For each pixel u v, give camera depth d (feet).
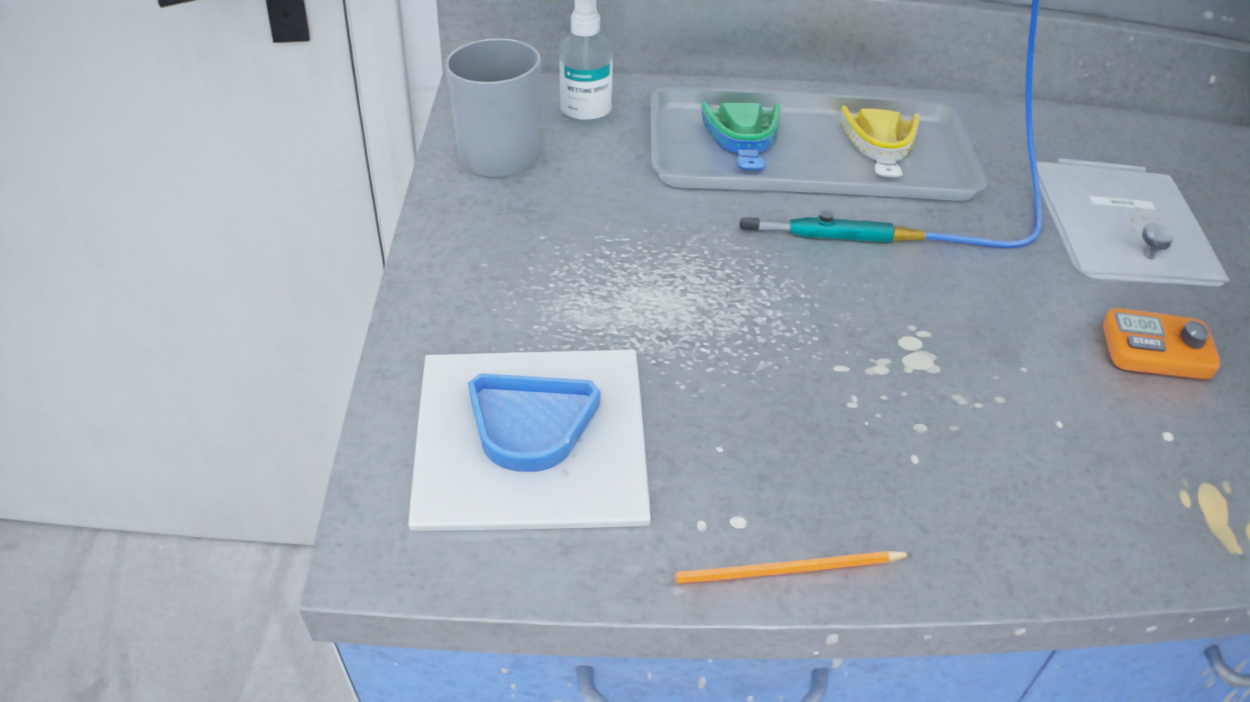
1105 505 2.179
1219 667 2.200
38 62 3.470
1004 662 2.259
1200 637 2.054
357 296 4.302
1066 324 2.591
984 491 2.216
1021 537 2.126
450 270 2.723
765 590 2.052
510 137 2.908
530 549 2.123
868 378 2.455
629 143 3.131
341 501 2.203
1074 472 2.247
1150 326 2.494
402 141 3.689
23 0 3.274
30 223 4.036
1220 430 2.327
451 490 2.194
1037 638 2.028
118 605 5.328
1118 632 2.021
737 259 2.754
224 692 4.996
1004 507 2.184
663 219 2.871
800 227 2.788
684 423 2.359
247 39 3.438
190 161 3.817
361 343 4.497
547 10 3.263
